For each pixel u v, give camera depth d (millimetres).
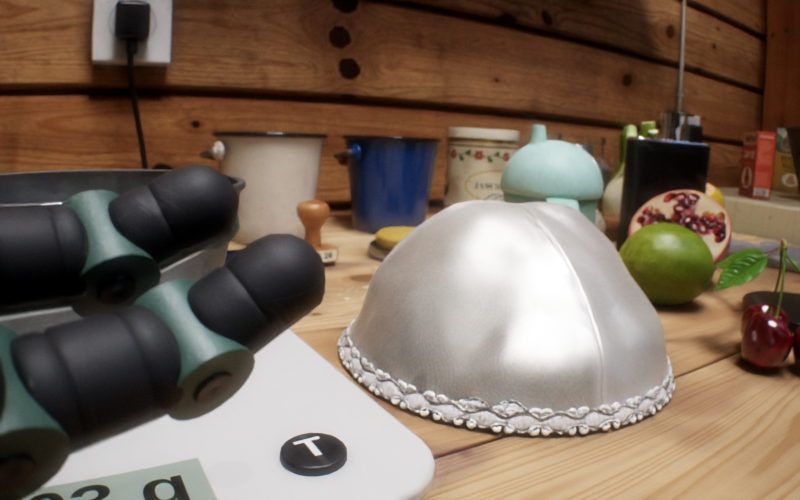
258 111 640
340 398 172
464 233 237
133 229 62
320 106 678
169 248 65
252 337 62
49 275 55
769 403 211
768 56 1155
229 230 70
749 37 1140
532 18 811
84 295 60
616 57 918
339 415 161
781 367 250
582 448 181
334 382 183
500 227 236
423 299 225
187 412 61
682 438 186
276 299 63
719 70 1091
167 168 601
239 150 476
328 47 666
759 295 365
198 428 148
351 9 670
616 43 912
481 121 800
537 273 217
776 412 202
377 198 573
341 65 679
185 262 166
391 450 143
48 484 114
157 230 63
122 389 51
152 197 65
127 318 56
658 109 1001
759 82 1192
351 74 688
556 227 239
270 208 492
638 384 202
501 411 191
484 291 218
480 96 791
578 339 199
